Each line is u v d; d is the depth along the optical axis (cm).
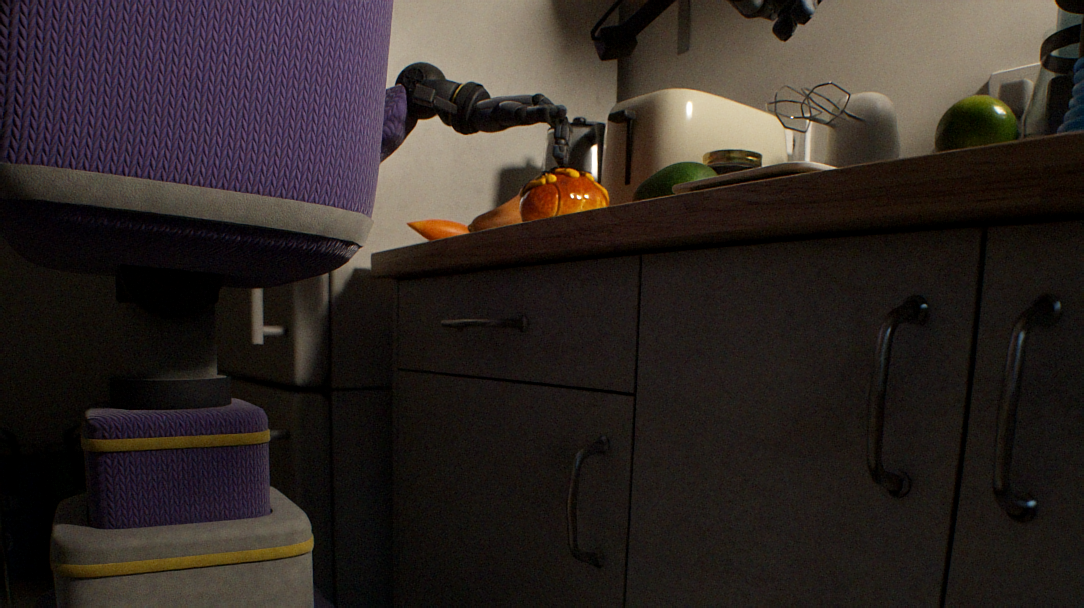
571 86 144.4
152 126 60.6
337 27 65.8
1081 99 49.8
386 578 142.1
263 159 65.2
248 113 63.8
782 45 120.6
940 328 53.4
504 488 104.8
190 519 79.0
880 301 57.2
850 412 60.4
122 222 62.4
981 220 50.2
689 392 75.1
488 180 138.8
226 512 80.6
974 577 52.9
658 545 80.6
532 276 95.2
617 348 83.3
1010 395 45.7
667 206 69.6
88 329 264.2
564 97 144.0
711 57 133.2
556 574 96.4
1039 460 48.5
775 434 66.9
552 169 92.1
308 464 130.6
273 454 140.9
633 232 73.7
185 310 77.3
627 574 85.1
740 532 71.2
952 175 47.7
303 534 82.2
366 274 130.0
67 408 265.0
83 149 58.6
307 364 127.4
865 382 59.0
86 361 265.7
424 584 127.9
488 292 103.9
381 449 137.2
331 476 134.4
